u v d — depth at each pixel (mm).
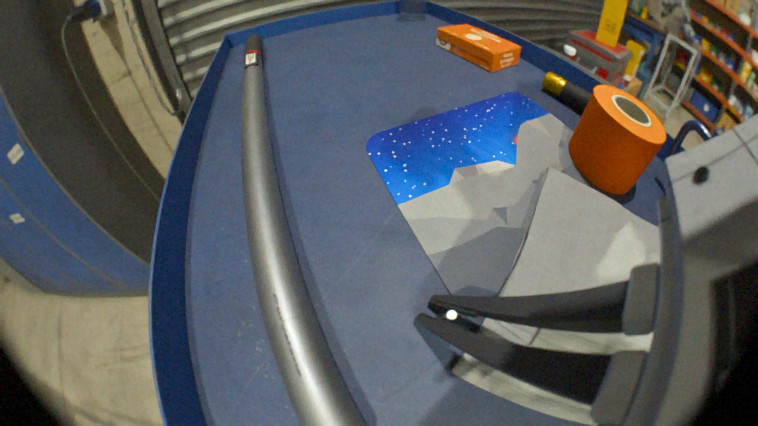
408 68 336
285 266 110
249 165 162
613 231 121
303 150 217
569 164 183
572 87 245
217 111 277
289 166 202
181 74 761
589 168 163
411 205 168
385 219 162
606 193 152
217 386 66
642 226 114
